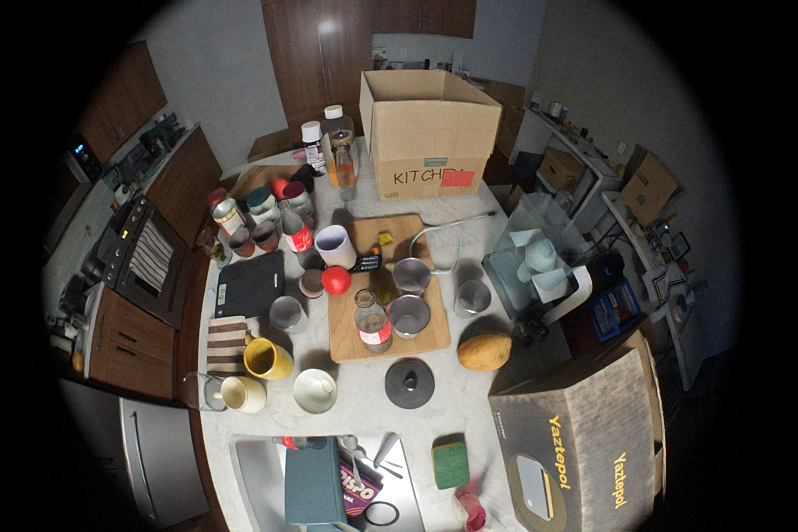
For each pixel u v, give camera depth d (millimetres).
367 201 685
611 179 1138
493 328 490
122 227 737
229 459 314
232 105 1578
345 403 413
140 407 552
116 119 506
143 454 391
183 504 411
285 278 555
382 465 497
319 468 427
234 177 2308
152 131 1129
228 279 532
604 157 1289
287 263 577
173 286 1280
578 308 1447
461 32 1200
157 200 1119
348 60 1204
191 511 423
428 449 364
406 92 713
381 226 606
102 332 495
